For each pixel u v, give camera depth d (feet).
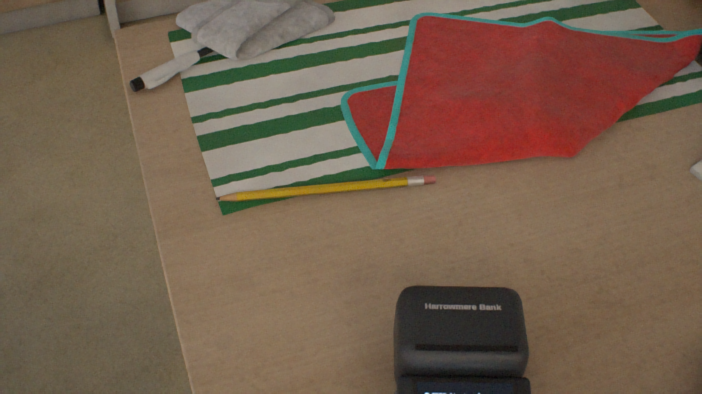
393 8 2.641
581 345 1.753
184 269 1.871
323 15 2.536
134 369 4.419
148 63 2.410
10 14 6.487
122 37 2.501
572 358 1.729
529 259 1.921
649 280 1.884
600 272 1.898
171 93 2.314
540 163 2.153
